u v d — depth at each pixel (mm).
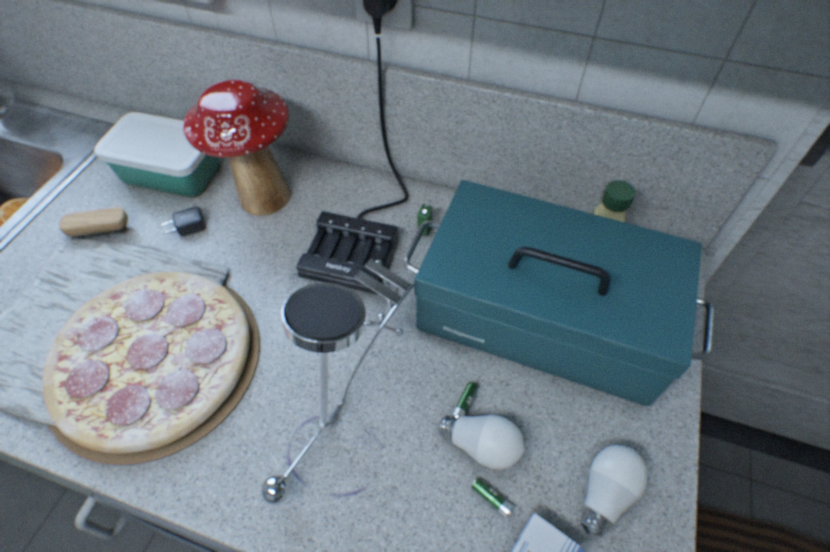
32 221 865
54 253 816
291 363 714
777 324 1241
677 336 598
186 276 768
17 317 748
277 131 743
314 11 750
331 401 683
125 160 841
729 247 834
